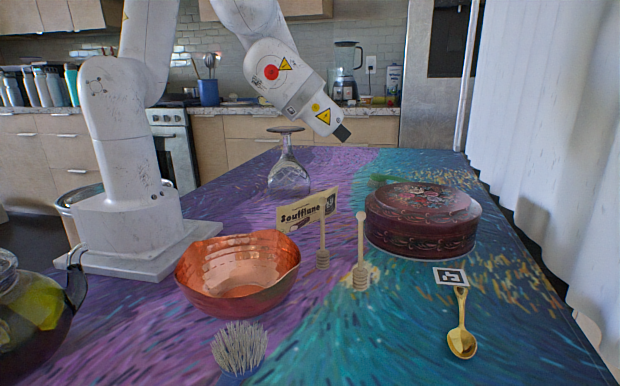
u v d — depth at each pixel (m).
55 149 2.552
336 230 0.619
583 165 0.414
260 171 1.020
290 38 0.520
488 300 0.420
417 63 1.613
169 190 0.570
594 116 0.395
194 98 2.479
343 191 0.828
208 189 0.864
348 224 0.643
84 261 0.501
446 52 1.645
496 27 0.875
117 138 0.467
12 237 2.512
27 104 2.773
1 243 2.422
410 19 1.554
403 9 2.205
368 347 0.351
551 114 0.519
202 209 0.733
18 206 2.982
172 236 0.537
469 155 1.109
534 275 0.470
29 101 2.634
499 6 0.859
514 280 0.459
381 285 0.455
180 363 0.336
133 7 0.524
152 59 0.548
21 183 2.769
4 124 2.583
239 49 2.544
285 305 0.419
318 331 0.375
